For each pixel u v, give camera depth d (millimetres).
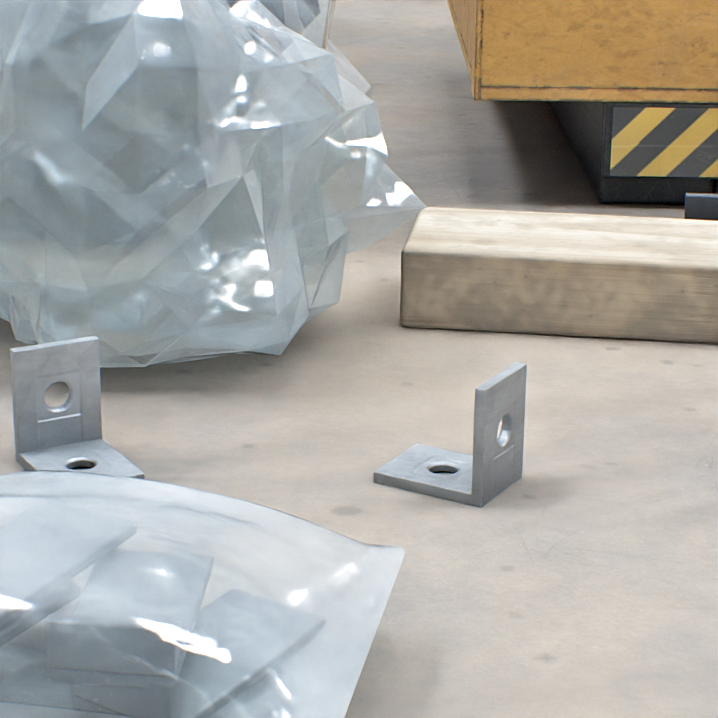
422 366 954
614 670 646
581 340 998
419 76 1760
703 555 738
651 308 991
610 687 634
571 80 1246
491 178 1359
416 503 785
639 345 991
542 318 1002
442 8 2199
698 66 1242
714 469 825
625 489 802
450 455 824
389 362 960
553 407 898
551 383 932
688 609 692
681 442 856
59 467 805
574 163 1410
